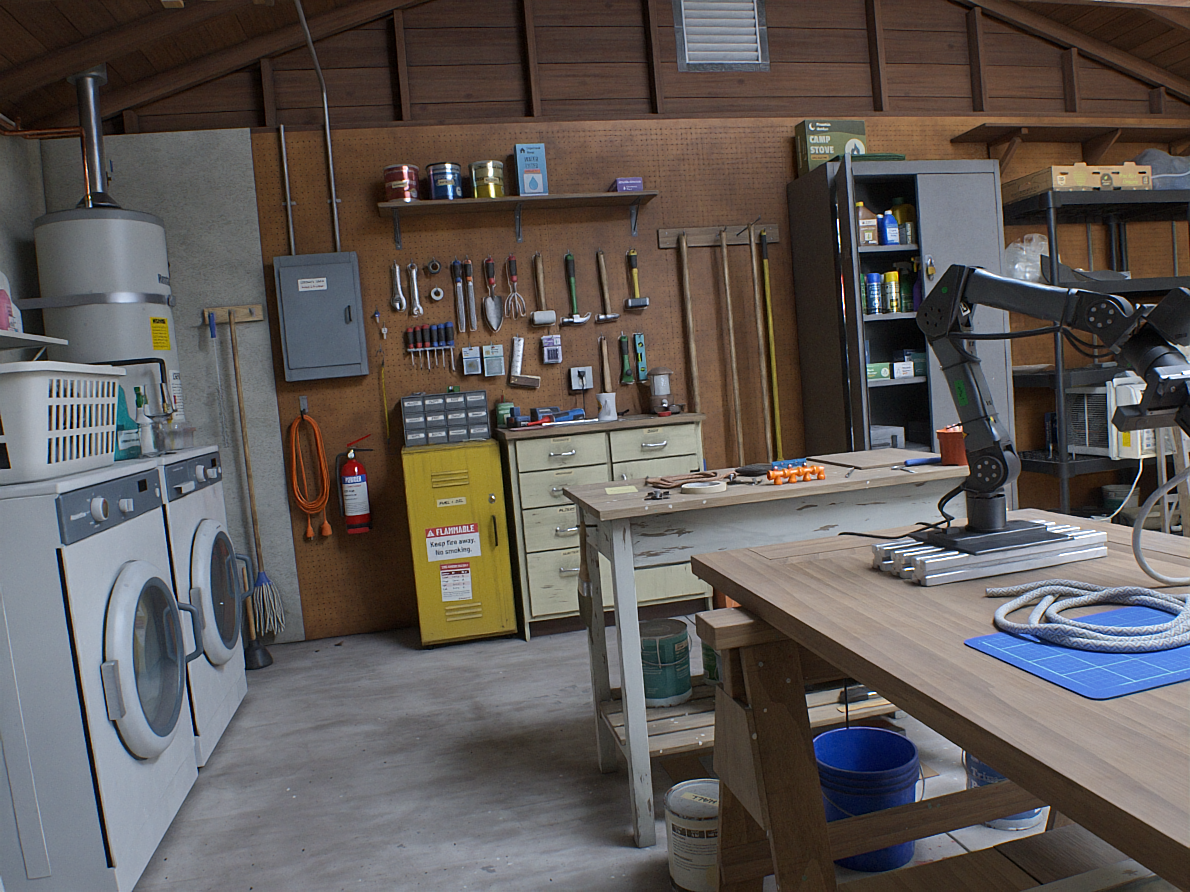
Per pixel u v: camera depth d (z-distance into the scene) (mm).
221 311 3722
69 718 1739
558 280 4034
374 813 2198
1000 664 936
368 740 2687
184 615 2492
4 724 1712
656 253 4121
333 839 2076
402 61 3834
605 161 4044
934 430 3984
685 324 4171
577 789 2247
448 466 3538
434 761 2493
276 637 3871
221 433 3771
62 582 1722
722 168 4162
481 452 3562
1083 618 1054
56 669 1729
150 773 2053
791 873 1226
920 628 1090
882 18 4386
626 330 4114
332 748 2643
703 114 4132
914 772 1766
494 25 3992
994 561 1312
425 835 2066
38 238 3138
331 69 3857
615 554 1875
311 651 3722
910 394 4421
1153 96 4716
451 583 3568
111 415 2200
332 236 3816
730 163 4169
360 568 3930
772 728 1265
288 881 1897
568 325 4056
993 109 4548
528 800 2207
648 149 4083
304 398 3831
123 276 3168
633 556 1896
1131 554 1349
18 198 3301
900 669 926
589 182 4035
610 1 4096
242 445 3793
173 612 2246
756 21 4249
